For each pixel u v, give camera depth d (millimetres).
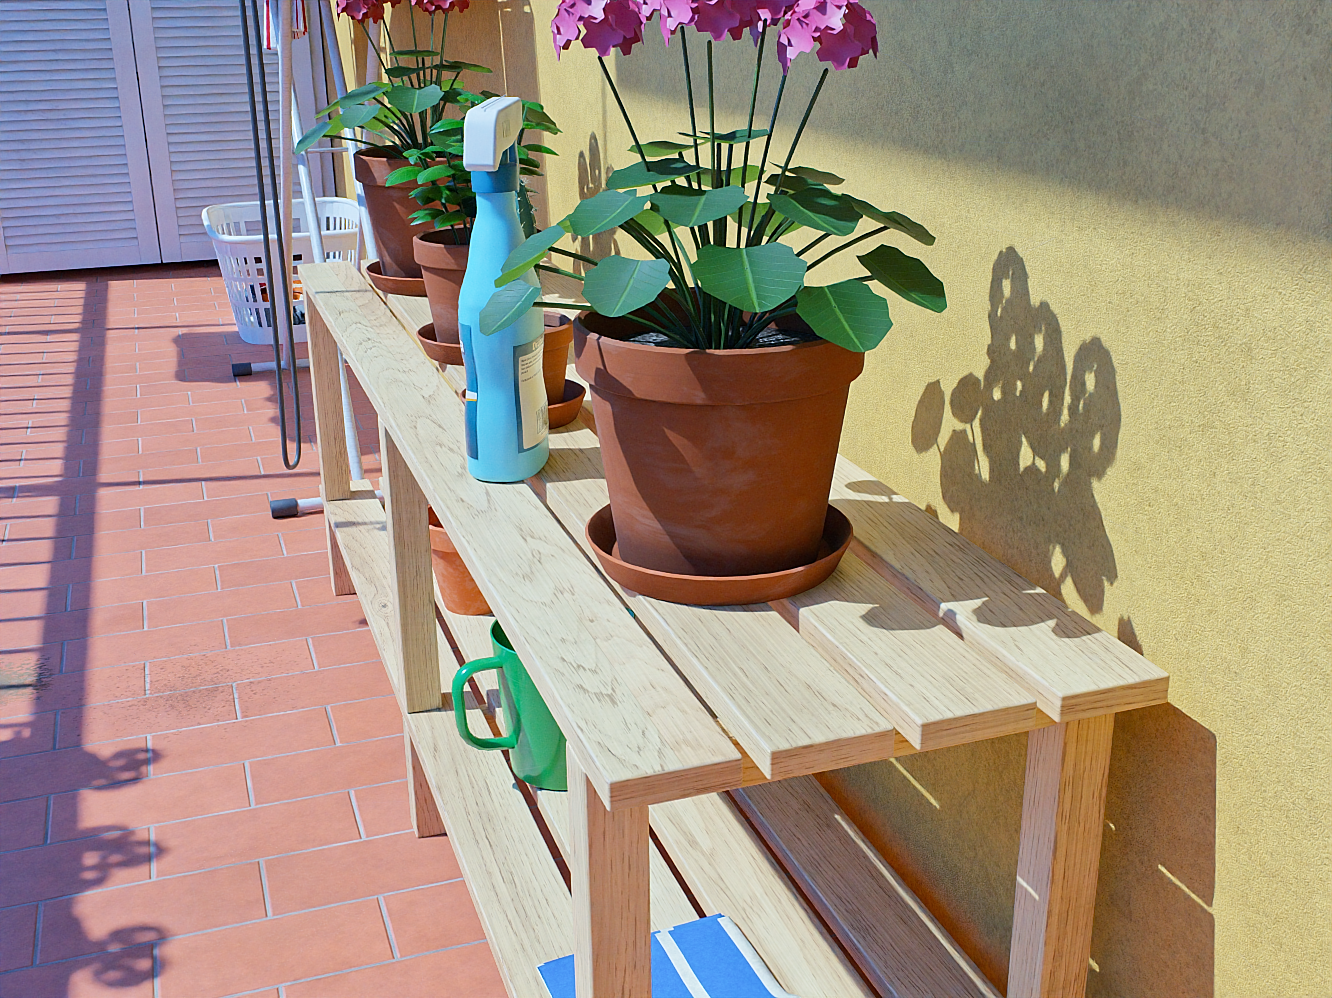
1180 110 770
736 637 837
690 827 1212
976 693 769
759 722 742
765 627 849
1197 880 837
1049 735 847
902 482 1123
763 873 1149
